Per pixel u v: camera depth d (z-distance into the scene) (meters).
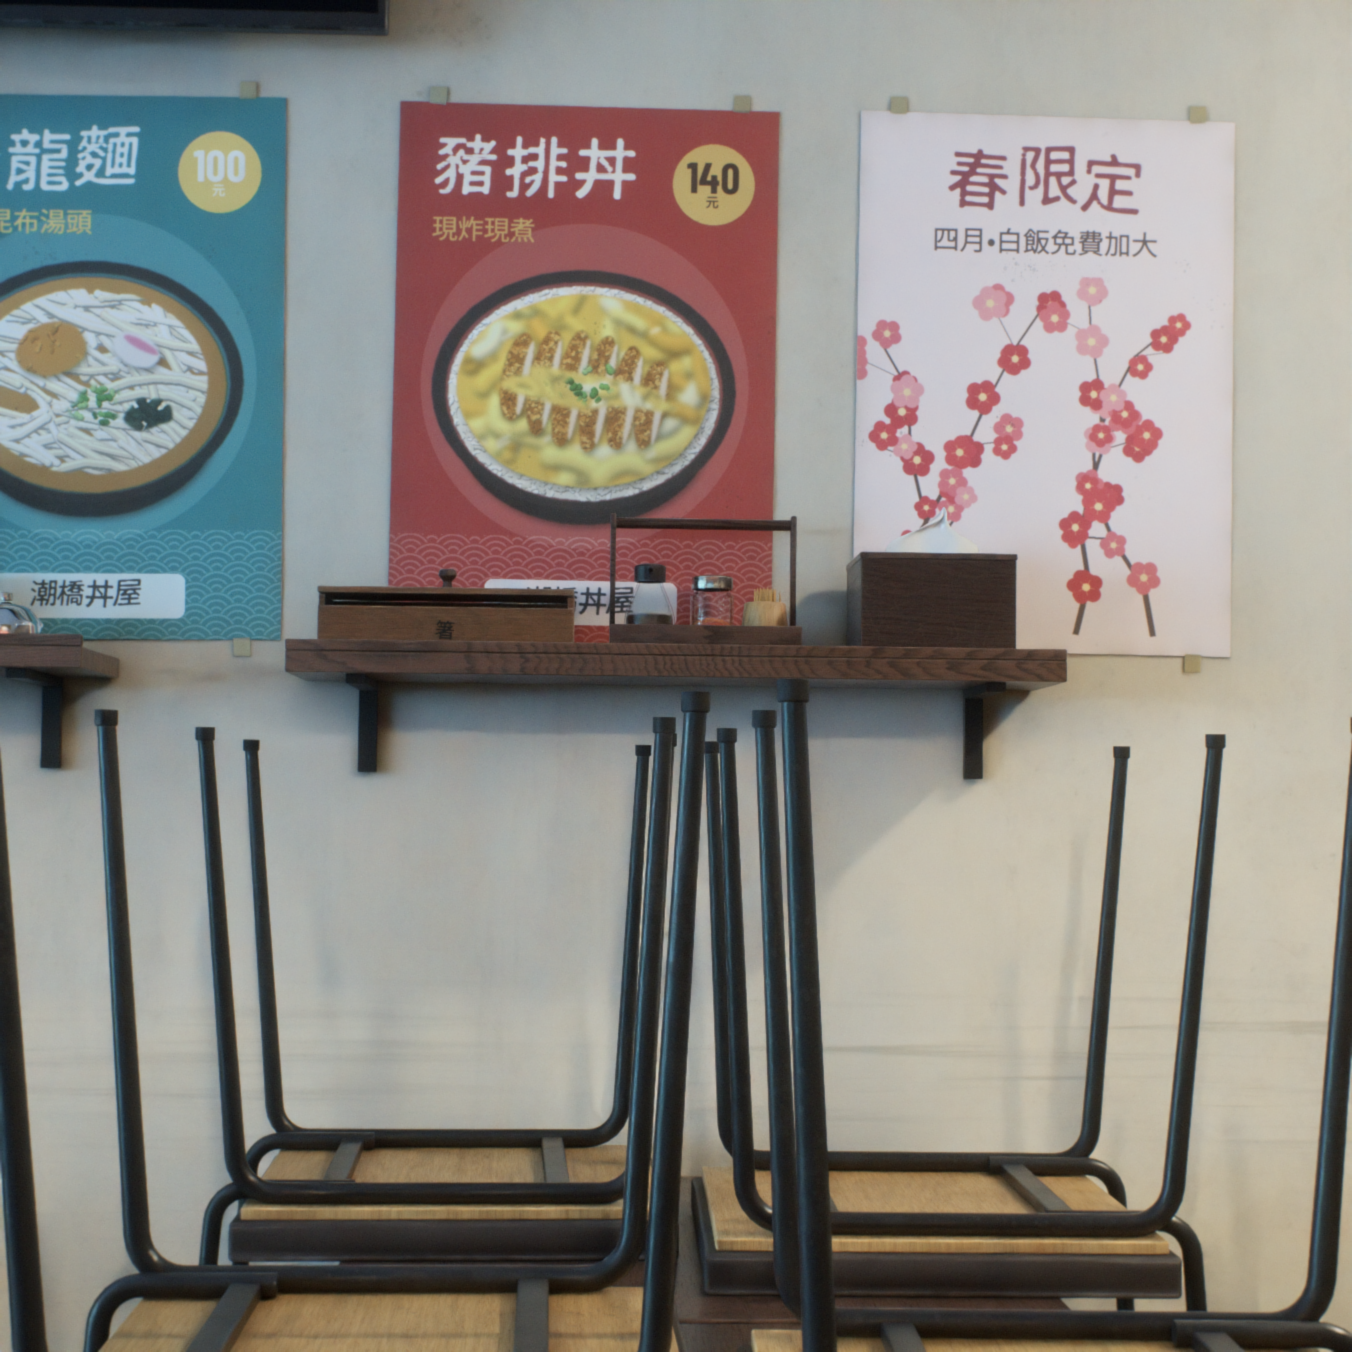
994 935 2.524
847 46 2.572
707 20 2.567
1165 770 2.541
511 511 2.528
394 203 2.544
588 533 2.529
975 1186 2.150
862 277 2.556
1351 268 2.579
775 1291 1.866
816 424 2.547
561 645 2.351
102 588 2.507
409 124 2.547
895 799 2.528
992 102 2.574
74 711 2.501
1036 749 2.537
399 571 2.520
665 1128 1.318
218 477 2.518
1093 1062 2.243
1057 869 2.530
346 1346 1.483
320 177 2.542
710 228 2.553
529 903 2.507
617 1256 1.654
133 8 2.454
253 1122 2.484
